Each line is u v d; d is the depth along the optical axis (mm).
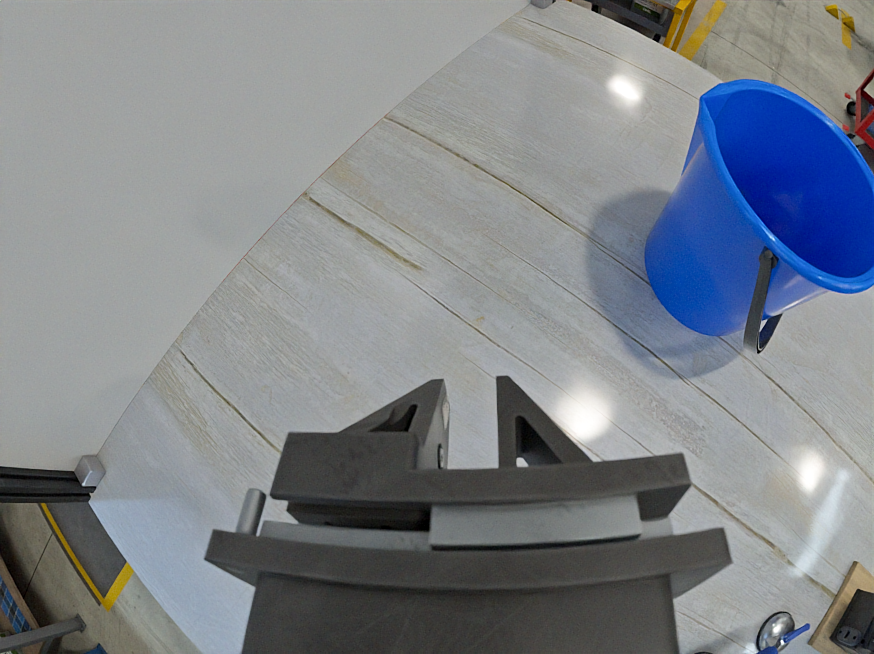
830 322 517
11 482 374
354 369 567
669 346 537
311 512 88
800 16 1773
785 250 286
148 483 543
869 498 426
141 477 546
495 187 629
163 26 294
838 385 488
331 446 88
